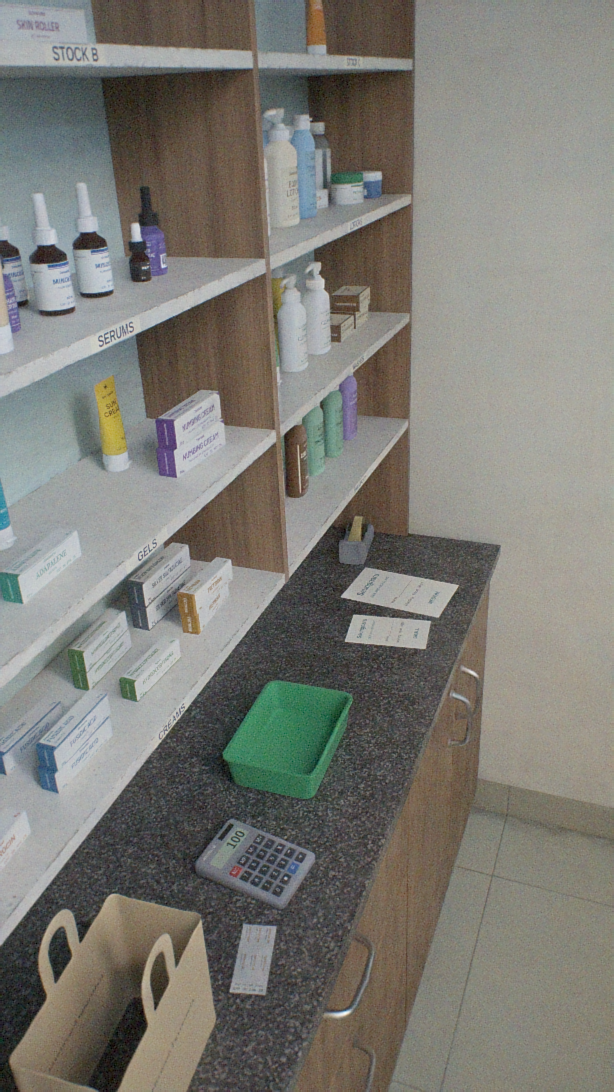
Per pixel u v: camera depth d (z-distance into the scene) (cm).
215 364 125.6
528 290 182.0
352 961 126.7
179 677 114.5
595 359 183.4
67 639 122.3
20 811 89.8
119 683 114.0
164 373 129.4
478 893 222.8
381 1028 154.9
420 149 177.4
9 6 78.4
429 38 167.9
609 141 164.7
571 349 184.2
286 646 173.2
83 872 124.6
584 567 205.3
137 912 99.0
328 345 163.1
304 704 152.5
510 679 226.8
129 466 116.8
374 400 200.5
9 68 72.1
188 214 116.9
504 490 203.9
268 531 135.4
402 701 156.0
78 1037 94.9
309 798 135.6
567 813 238.4
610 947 207.3
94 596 88.3
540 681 223.8
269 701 152.5
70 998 92.3
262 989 106.4
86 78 110.2
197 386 128.4
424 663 166.0
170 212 117.7
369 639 173.6
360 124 174.9
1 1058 100.8
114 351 123.9
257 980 107.5
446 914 217.6
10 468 106.4
